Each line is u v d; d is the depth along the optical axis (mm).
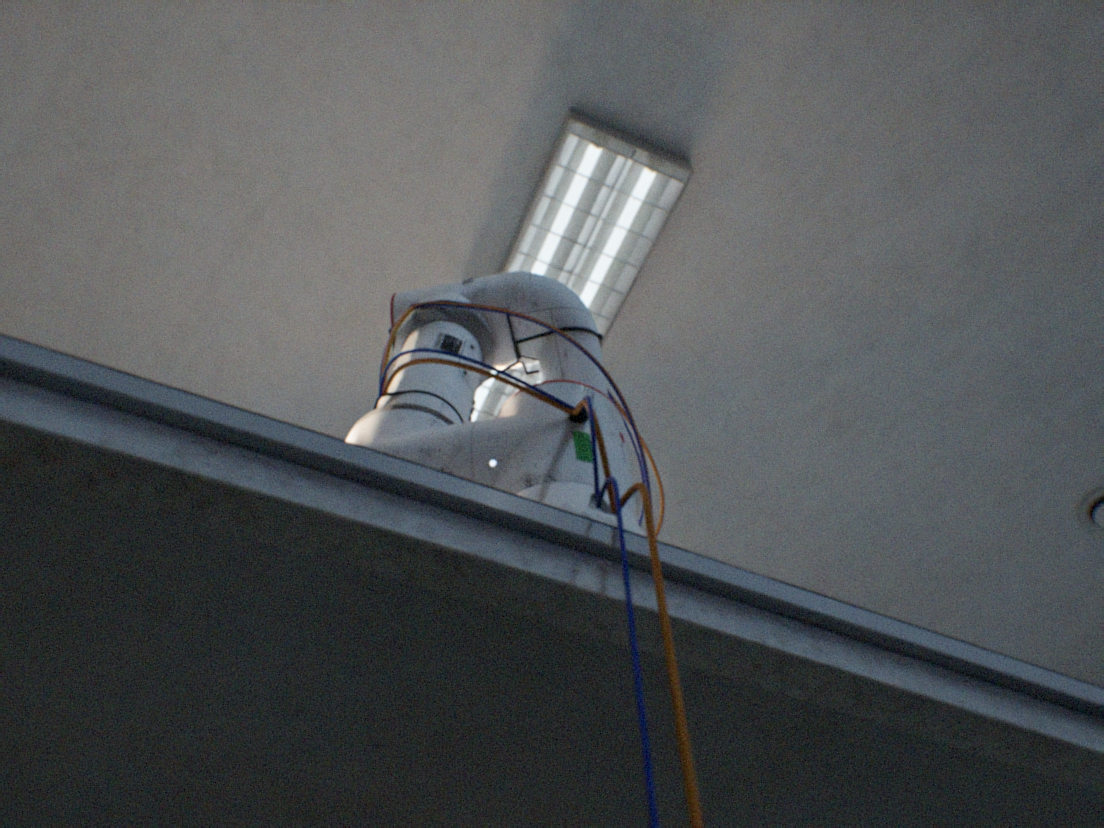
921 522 2802
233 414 539
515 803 708
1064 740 628
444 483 563
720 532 2813
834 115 2167
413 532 534
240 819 710
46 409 501
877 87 2137
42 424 491
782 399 2568
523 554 556
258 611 602
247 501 514
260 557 579
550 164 2129
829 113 2164
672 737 672
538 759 683
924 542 2842
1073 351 2504
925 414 2601
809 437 2636
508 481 708
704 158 2212
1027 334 2475
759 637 584
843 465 2688
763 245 2329
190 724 655
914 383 2548
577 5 2034
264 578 588
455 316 1083
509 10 2037
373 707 651
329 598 598
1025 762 637
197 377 2502
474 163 2209
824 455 2669
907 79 2129
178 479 505
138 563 579
